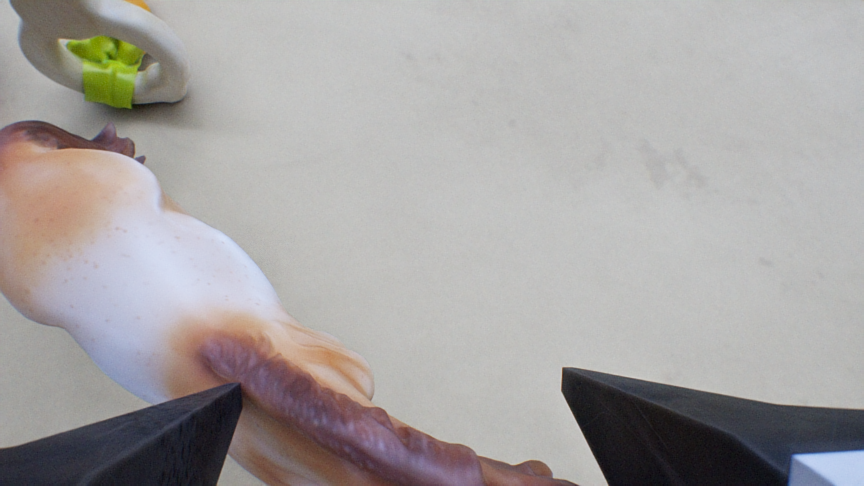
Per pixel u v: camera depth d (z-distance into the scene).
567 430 0.233
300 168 0.265
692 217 0.268
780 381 0.245
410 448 0.088
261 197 0.259
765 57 0.302
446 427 0.230
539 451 0.230
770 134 0.286
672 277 0.258
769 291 0.258
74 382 0.228
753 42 0.305
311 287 0.246
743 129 0.287
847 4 0.318
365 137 0.272
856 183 0.280
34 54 0.222
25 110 0.266
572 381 0.105
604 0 0.309
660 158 0.278
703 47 0.302
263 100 0.276
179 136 0.267
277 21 0.291
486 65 0.290
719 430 0.059
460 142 0.274
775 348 0.250
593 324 0.248
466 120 0.279
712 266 0.261
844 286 0.261
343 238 0.255
